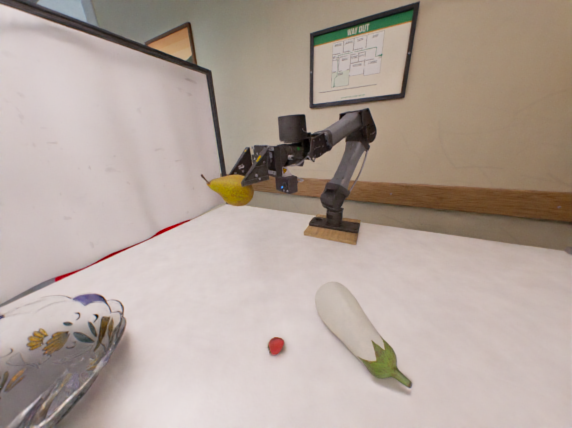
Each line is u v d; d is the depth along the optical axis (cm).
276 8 95.4
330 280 46.7
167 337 34.6
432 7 72.1
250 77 113.6
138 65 62.8
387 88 85.7
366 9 80.6
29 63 43.7
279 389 26.7
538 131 70.6
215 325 36.5
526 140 72.7
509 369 27.6
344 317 30.4
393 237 65.0
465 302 39.0
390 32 79.0
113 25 149.3
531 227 80.3
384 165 97.5
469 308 37.6
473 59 71.9
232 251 60.9
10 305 43.1
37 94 45.5
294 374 28.3
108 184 58.8
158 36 130.9
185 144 82.5
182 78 78.1
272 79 108.2
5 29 40.5
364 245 61.0
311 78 97.2
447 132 82.3
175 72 75.1
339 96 95.2
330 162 109.3
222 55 116.9
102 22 153.7
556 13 60.5
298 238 67.1
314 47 92.9
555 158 70.9
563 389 25.1
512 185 78.7
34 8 41.0
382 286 44.1
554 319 34.5
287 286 45.4
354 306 31.6
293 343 32.7
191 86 82.4
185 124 81.7
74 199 53.5
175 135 77.3
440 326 34.4
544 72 65.5
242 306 40.5
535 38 63.9
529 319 34.8
